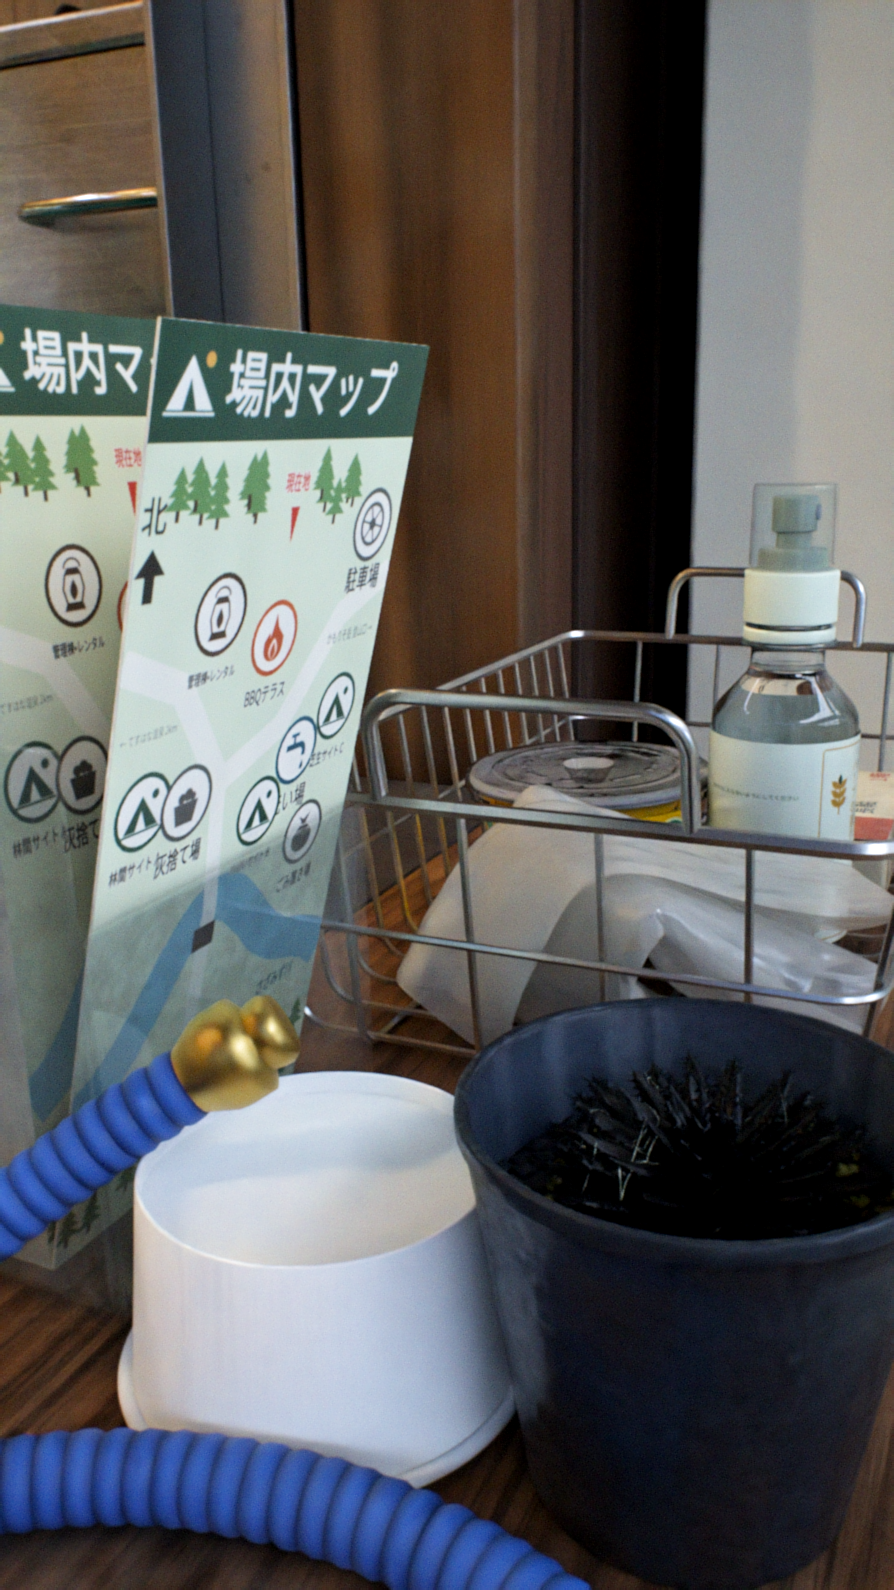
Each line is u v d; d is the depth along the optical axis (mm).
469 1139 212
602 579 846
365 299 664
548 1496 229
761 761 430
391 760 729
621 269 823
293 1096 296
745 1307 188
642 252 859
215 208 734
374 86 634
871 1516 230
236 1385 233
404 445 311
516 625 677
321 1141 277
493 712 695
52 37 805
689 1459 202
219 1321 232
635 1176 214
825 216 702
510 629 679
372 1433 234
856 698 761
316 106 649
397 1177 263
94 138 811
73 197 791
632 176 825
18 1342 280
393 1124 283
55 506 274
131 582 237
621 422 852
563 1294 200
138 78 788
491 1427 248
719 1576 214
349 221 657
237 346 241
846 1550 223
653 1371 196
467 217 632
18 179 841
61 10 885
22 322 261
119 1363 273
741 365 740
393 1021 424
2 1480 224
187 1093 254
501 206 624
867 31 672
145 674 250
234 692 281
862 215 694
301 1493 217
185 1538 229
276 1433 233
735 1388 195
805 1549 217
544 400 721
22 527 266
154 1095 254
